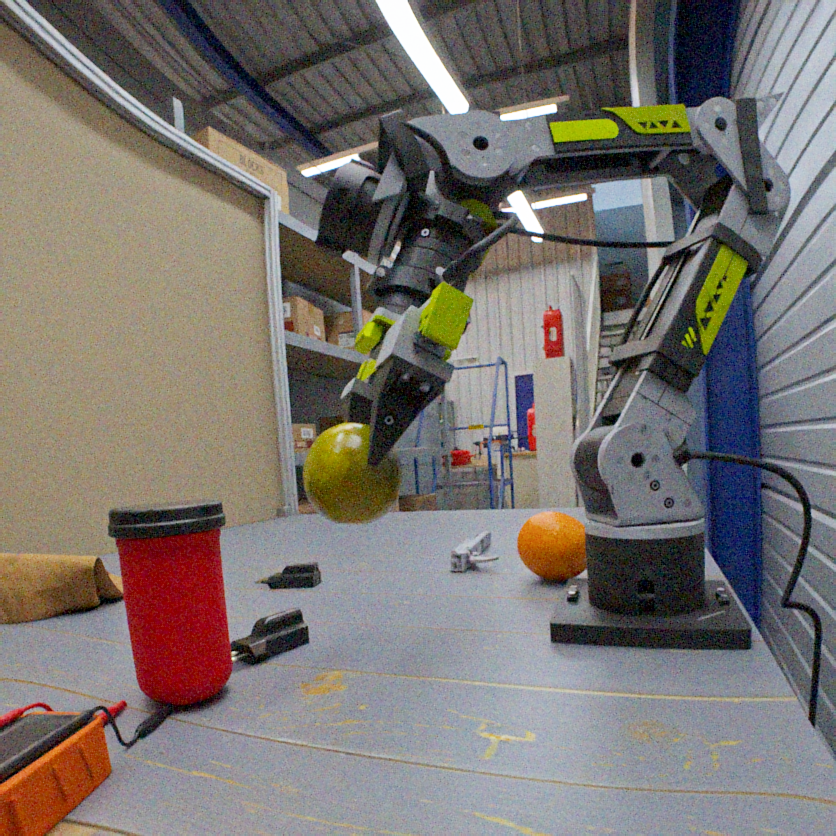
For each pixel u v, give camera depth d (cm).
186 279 118.2
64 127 90.3
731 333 166.3
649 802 21.1
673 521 42.4
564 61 651.5
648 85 167.8
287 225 184.1
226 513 129.0
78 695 33.8
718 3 158.9
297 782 24.3
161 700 31.5
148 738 28.3
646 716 28.5
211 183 124.5
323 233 38.2
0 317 78.7
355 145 851.6
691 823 19.3
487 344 910.6
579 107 728.3
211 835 20.1
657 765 23.8
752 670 32.7
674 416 41.2
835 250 80.1
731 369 167.3
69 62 90.8
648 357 41.1
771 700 28.4
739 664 33.9
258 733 29.2
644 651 37.7
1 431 78.3
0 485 77.9
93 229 93.8
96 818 21.3
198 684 31.9
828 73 87.5
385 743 27.6
